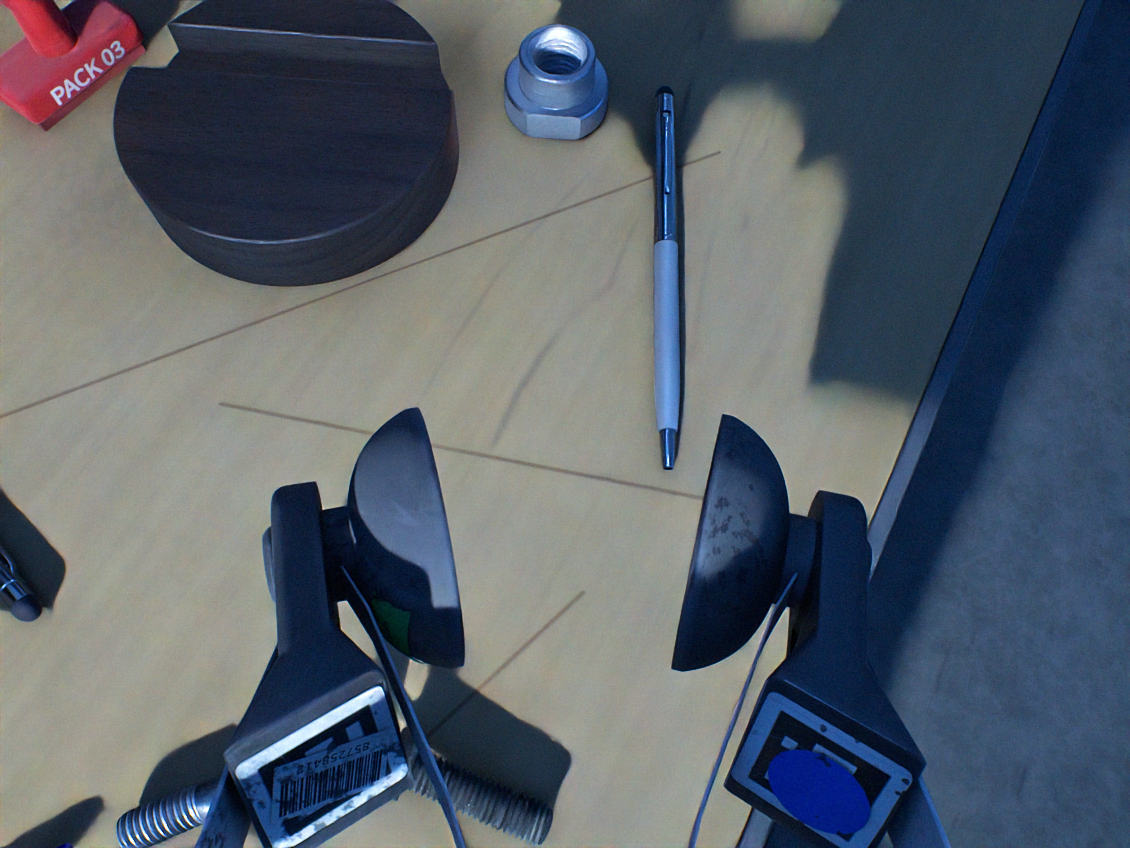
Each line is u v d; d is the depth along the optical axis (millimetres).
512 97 279
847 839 108
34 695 216
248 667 219
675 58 301
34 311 257
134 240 267
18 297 258
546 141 286
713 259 270
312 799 104
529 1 309
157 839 199
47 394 247
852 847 108
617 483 241
